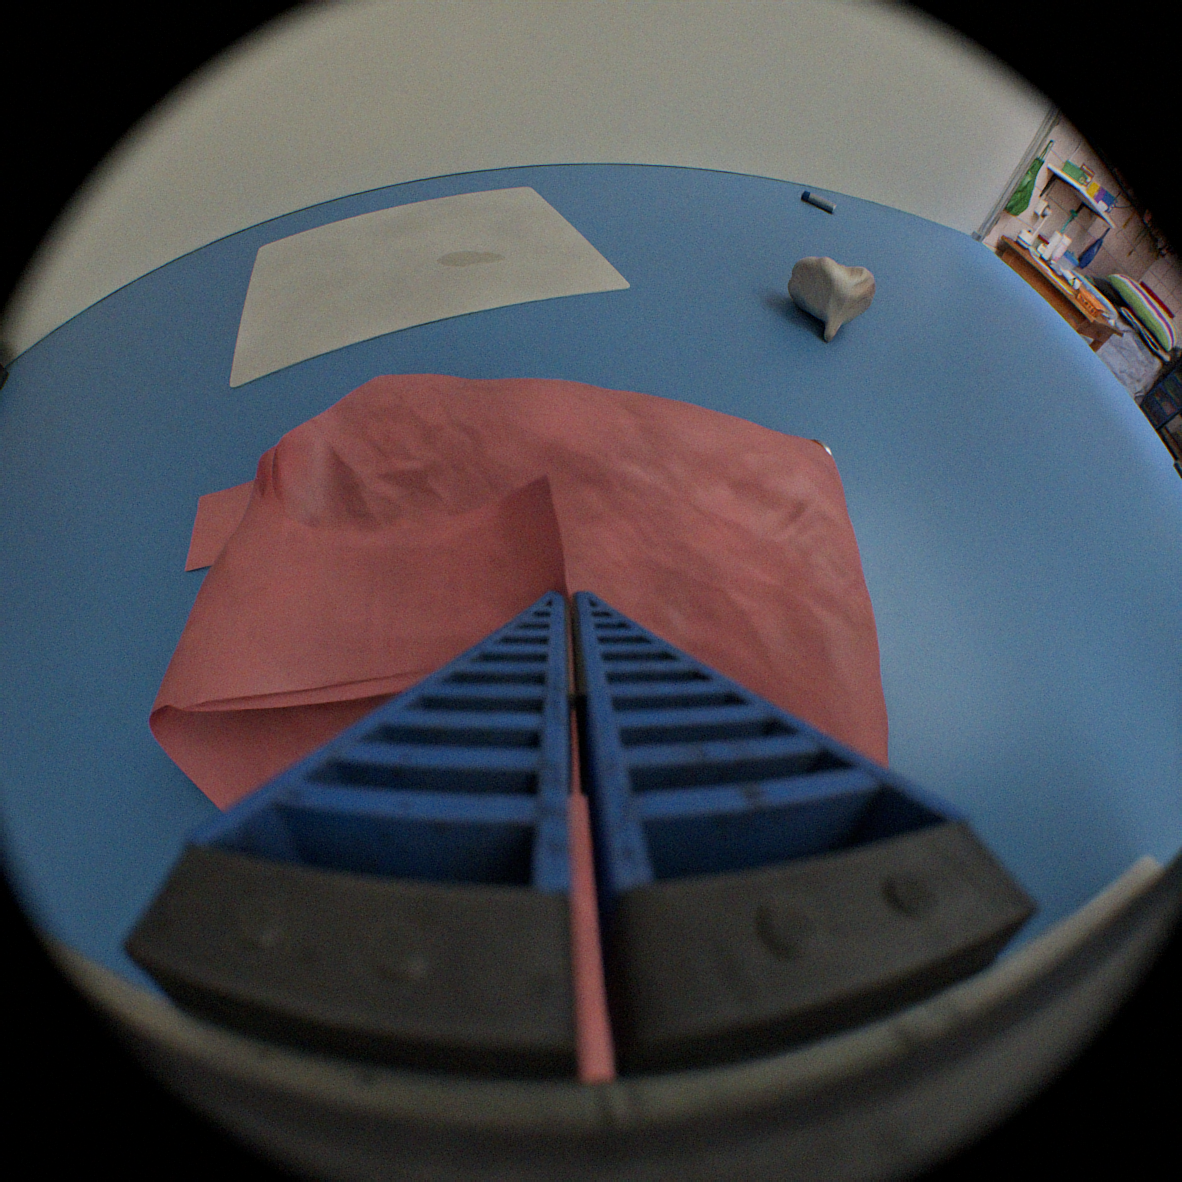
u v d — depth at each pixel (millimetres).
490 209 332
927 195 568
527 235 311
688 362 259
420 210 326
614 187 388
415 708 60
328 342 235
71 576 154
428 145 334
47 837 101
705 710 59
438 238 300
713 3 243
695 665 74
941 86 340
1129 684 214
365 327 243
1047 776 178
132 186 192
